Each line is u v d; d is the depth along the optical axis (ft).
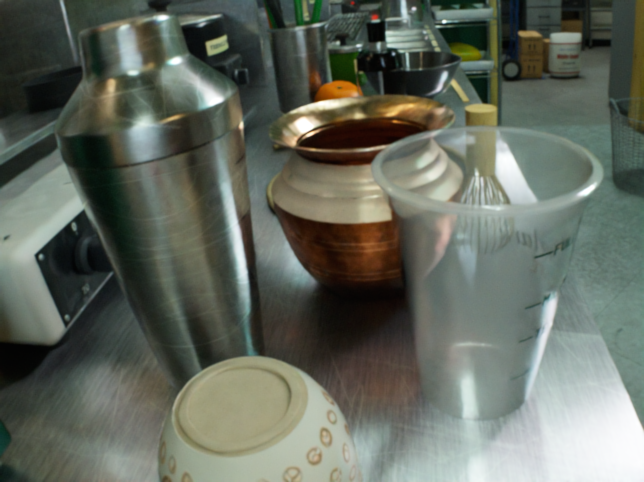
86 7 1.868
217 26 2.656
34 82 1.572
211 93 0.703
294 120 1.142
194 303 0.804
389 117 1.173
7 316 0.978
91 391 0.963
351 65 2.803
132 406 0.919
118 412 0.907
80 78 1.471
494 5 9.298
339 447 0.643
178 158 0.682
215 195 0.745
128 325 1.149
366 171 0.956
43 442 0.849
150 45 0.669
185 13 2.656
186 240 0.745
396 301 1.116
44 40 1.802
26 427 0.884
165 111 0.657
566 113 11.446
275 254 1.356
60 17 1.751
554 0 16.613
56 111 1.423
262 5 4.520
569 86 13.569
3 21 1.780
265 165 1.949
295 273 1.264
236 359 0.729
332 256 1.005
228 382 0.689
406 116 1.146
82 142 0.657
